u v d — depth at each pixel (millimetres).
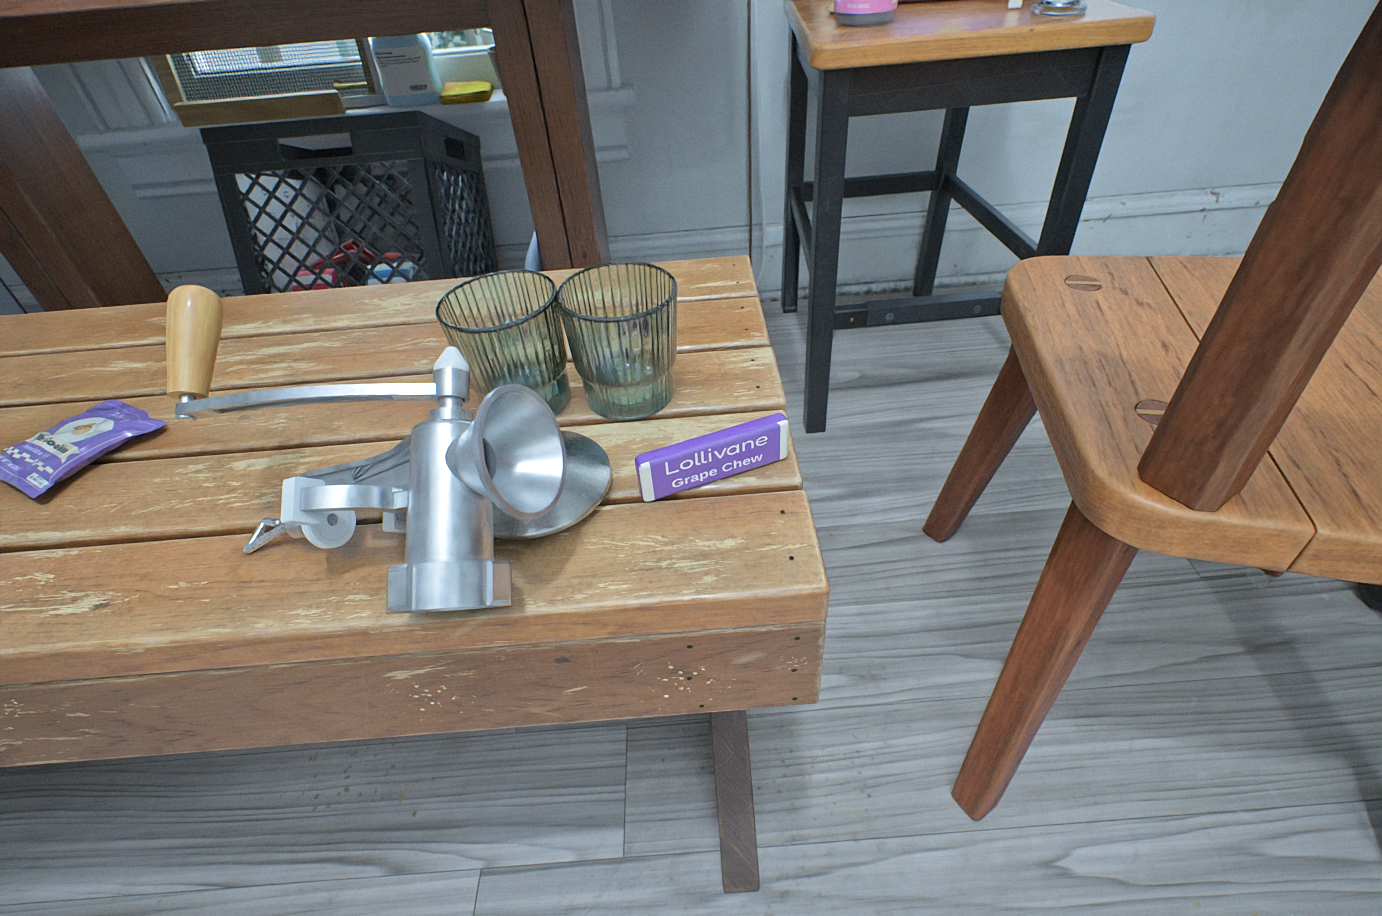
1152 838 722
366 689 437
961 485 941
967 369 1363
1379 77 293
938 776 783
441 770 824
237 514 472
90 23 877
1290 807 736
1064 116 1416
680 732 841
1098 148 956
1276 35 1339
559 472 389
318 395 375
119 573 438
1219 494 455
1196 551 487
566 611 396
